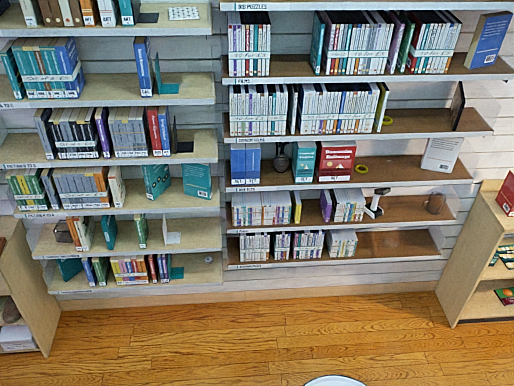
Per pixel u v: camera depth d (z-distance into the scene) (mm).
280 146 2038
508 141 2244
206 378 2518
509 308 2787
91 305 2801
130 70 1841
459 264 2670
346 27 1607
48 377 2498
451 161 2102
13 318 2338
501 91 2053
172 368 2556
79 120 1741
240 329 2752
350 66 1707
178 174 2205
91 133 1777
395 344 2705
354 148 1958
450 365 2614
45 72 1601
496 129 2190
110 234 2167
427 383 2530
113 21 1488
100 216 2340
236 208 2150
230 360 2601
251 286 2822
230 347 2662
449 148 2063
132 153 1854
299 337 2723
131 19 1488
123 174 2178
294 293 2896
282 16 1750
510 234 2712
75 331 2713
